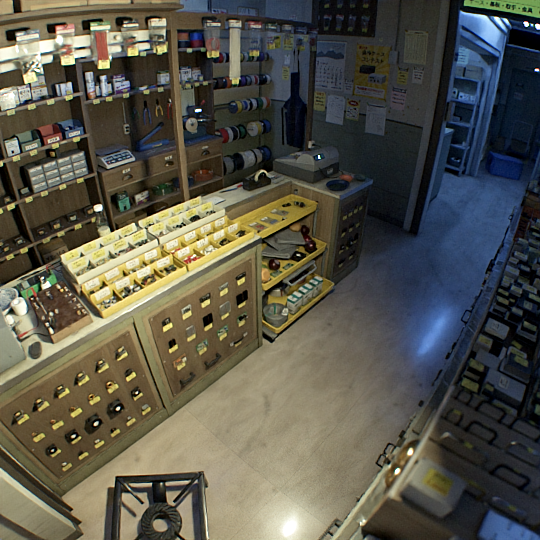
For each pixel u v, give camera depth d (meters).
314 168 2.251
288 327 2.295
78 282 1.268
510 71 6.303
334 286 2.500
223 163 3.603
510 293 1.332
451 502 0.467
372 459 1.538
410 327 2.308
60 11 0.920
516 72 6.248
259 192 2.165
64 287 1.268
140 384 1.451
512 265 1.515
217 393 1.849
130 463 1.466
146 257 1.473
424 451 0.605
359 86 3.090
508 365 0.972
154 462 1.485
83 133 2.271
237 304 1.781
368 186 2.437
